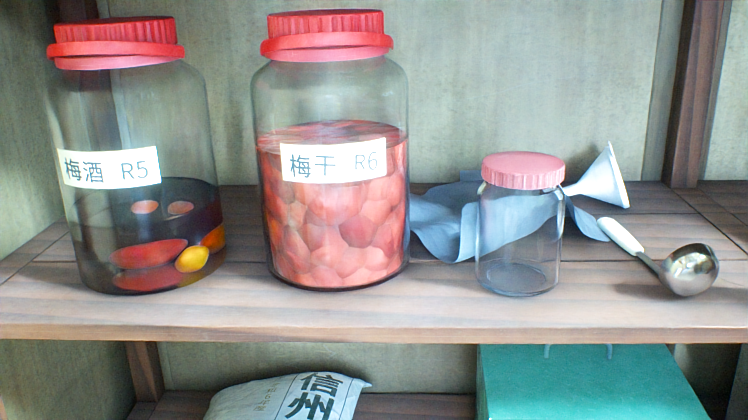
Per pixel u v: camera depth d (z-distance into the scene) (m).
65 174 0.660
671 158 0.975
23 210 0.890
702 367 1.149
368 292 0.692
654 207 0.904
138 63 0.634
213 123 1.035
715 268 0.625
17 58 0.877
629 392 0.766
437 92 0.995
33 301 0.694
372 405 1.168
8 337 0.657
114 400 1.158
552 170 0.628
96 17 0.969
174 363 1.214
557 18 0.944
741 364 0.932
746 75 0.957
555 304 0.654
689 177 0.973
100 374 1.107
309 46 0.605
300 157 0.637
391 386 1.203
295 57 0.623
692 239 0.794
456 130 1.016
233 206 0.963
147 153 0.645
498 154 0.688
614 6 0.933
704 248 0.627
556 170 0.629
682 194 0.950
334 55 0.618
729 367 1.146
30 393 0.900
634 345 0.861
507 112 1.000
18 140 0.879
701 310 0.632
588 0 0.932
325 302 0.674
